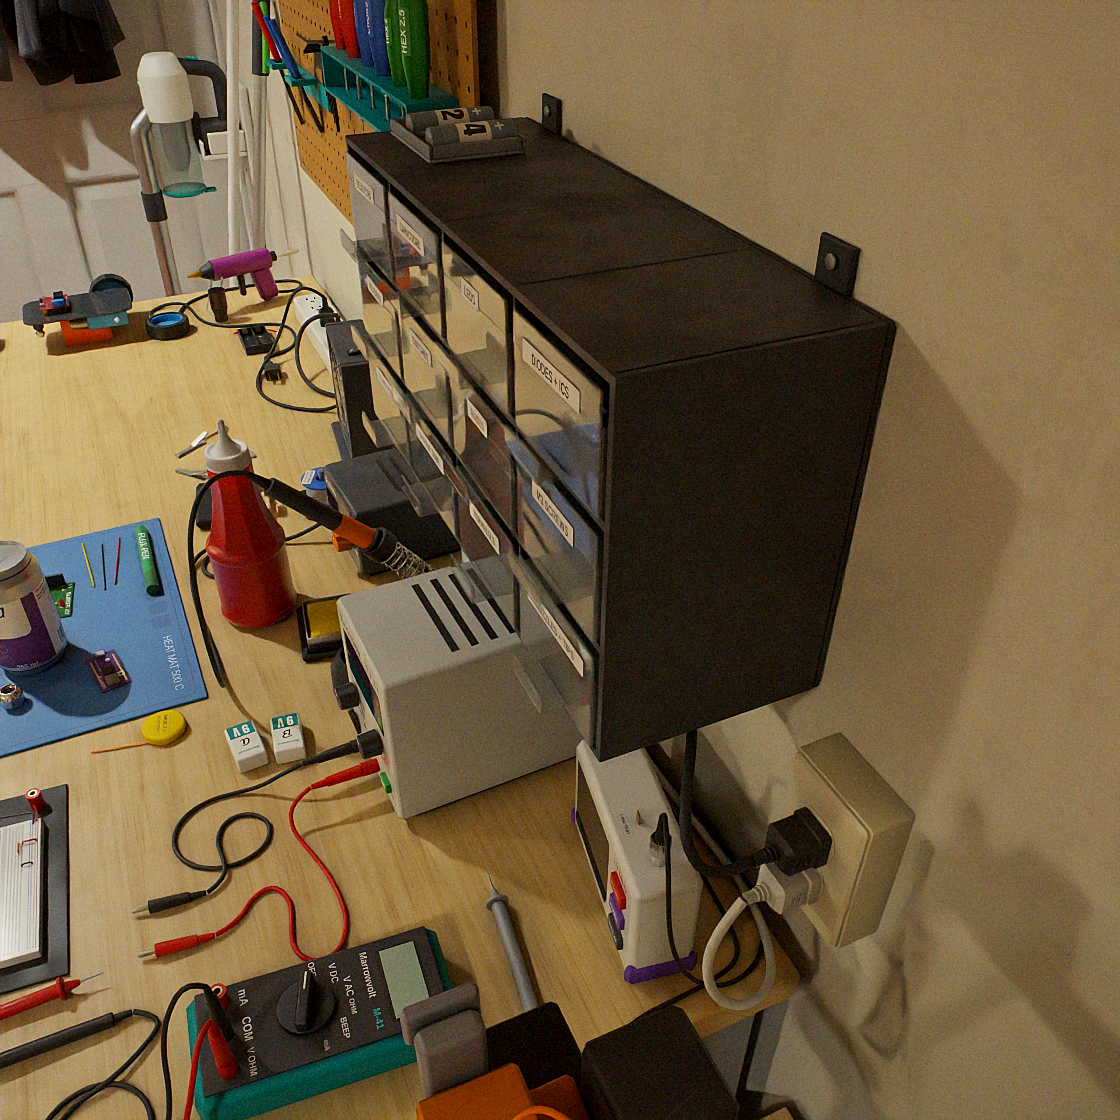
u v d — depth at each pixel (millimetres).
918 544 515
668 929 636
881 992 652
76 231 2367
